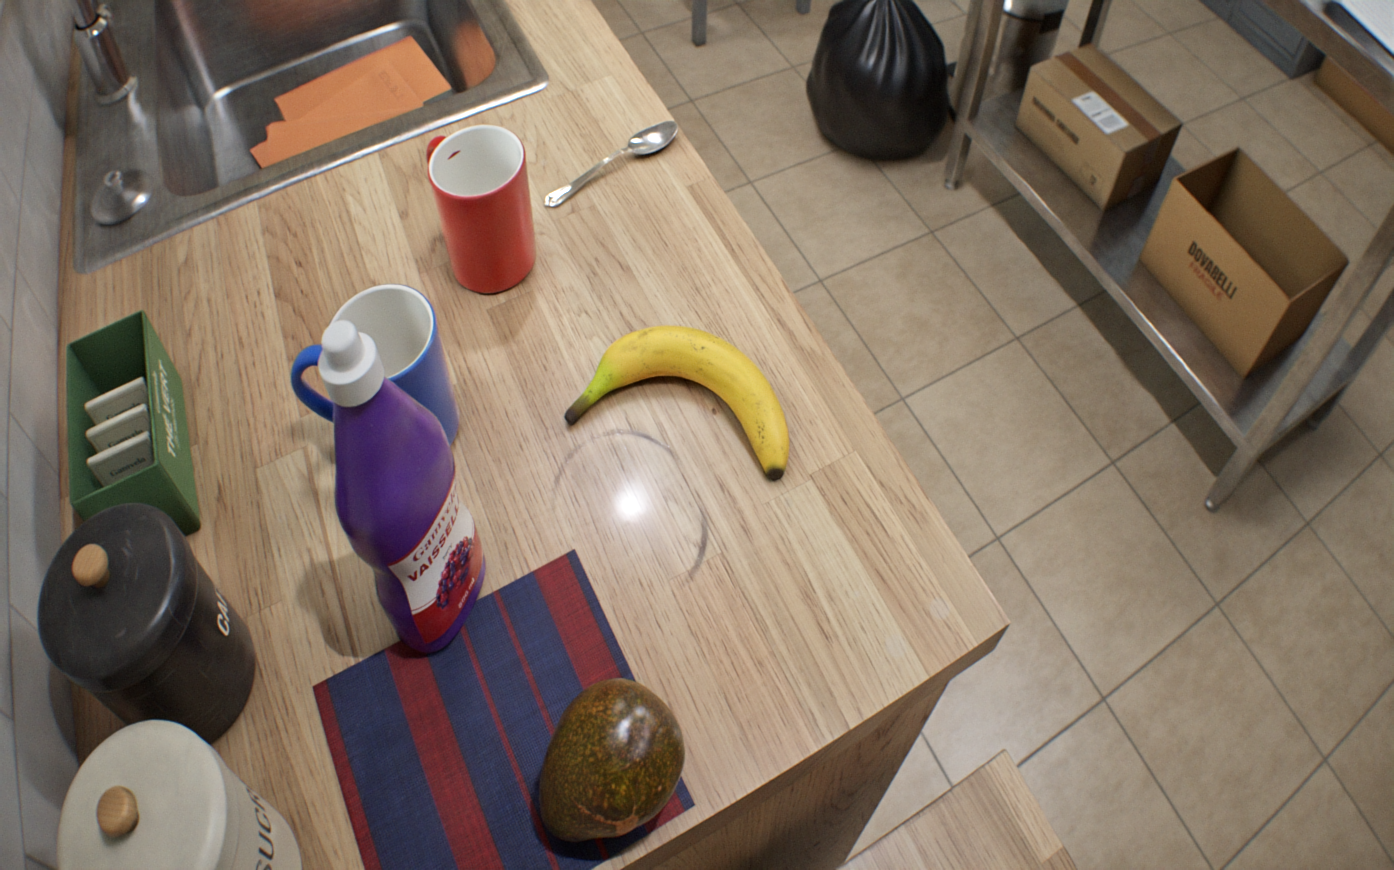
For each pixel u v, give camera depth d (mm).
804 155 2262
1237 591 1611
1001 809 680
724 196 805
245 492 622
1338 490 1743
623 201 798
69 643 427
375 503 453
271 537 603
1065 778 1418
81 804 380
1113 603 1597
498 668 558
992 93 2215
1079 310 2001
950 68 2430
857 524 625
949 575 604
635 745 456
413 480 469
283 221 778
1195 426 1828
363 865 487
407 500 467
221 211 782
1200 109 2476
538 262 754
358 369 416
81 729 516
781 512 629
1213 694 1496
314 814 501
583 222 782
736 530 620
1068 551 1657
